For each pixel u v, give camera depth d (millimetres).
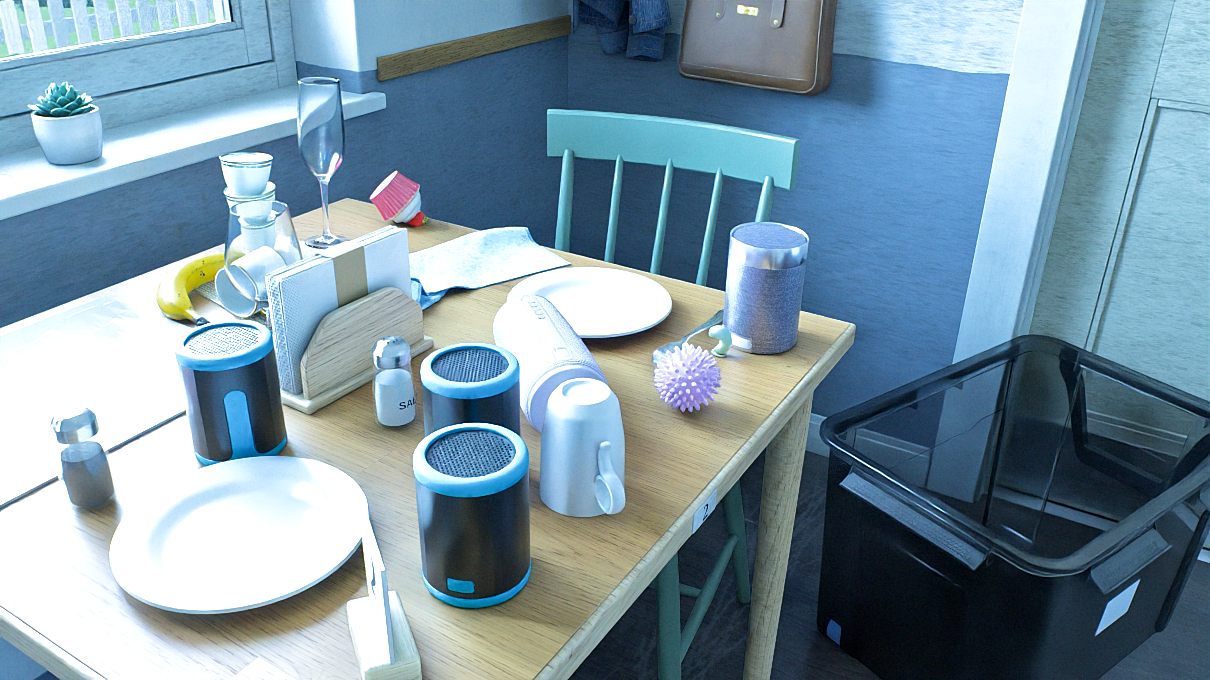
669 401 929
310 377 916
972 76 1752
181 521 760
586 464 766
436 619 680
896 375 2053
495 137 2028
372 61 1672
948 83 1778
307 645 655
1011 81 1707
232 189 1209
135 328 1069
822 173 1972
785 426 1140
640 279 1179
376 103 1664
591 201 2299
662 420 923
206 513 770
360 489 784
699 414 934
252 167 1194
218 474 802
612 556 745
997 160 1770
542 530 771
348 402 942
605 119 1534
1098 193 1784
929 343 1987
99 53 1413
